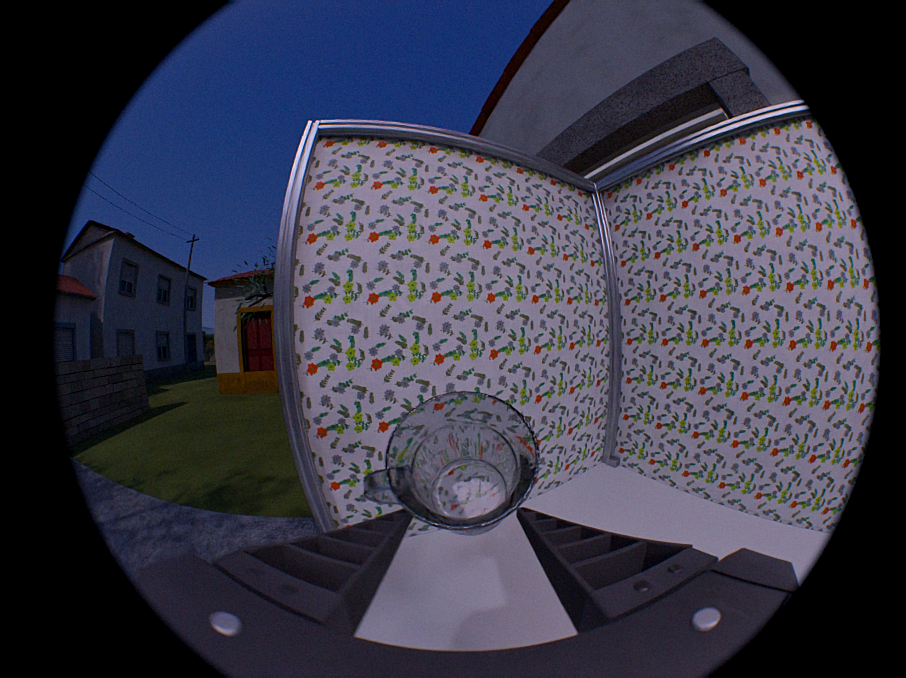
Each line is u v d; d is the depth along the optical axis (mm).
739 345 306
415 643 160
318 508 337
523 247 528
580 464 625
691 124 386
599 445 658
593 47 451
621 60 391
